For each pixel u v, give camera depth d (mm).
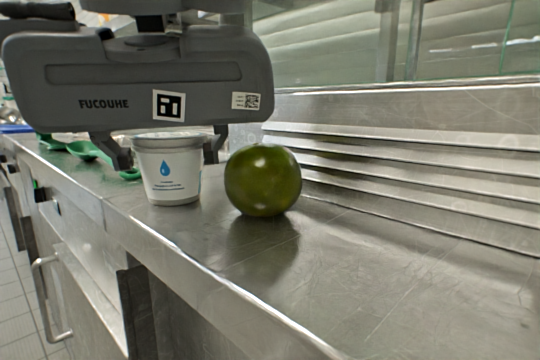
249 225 260
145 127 260
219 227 256
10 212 1640
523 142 194
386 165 263
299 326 142
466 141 215
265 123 357
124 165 286
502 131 202
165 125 262
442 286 172
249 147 265
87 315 544
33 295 1674
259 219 273
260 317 158
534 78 187
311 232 245
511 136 199
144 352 363
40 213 937
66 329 980
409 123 243
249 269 191
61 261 652
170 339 385
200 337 327
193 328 335
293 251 214
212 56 233
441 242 226
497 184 209
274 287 172
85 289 540
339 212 289
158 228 254
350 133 279
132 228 276
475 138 212
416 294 165
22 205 1351
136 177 415
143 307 352
